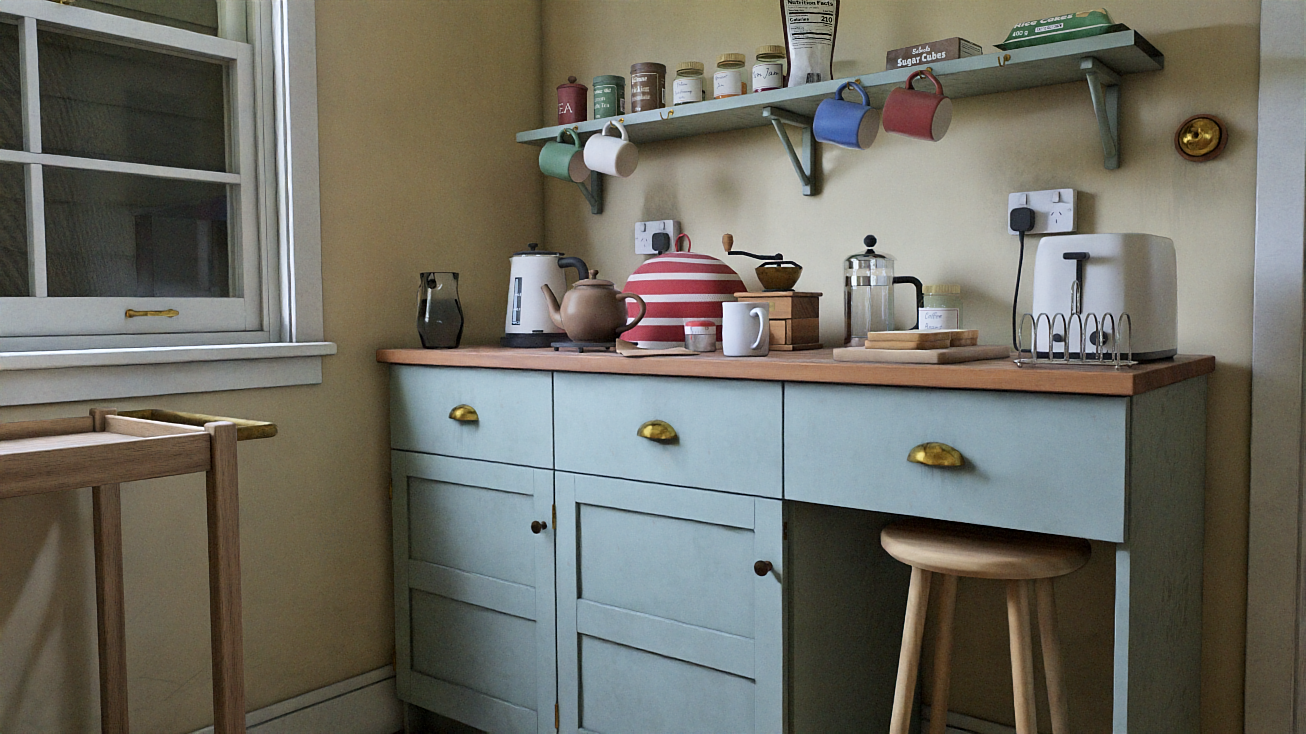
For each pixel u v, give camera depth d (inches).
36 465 51.25
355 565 88.85
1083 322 57.36
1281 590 65.13
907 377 57.22
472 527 83.45
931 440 57.53
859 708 72.46
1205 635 68.60
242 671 59.93
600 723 75.35
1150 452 54.77
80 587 70.93
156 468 56.03
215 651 59.37
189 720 77.40
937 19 78.37
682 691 70.27
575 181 89.88
